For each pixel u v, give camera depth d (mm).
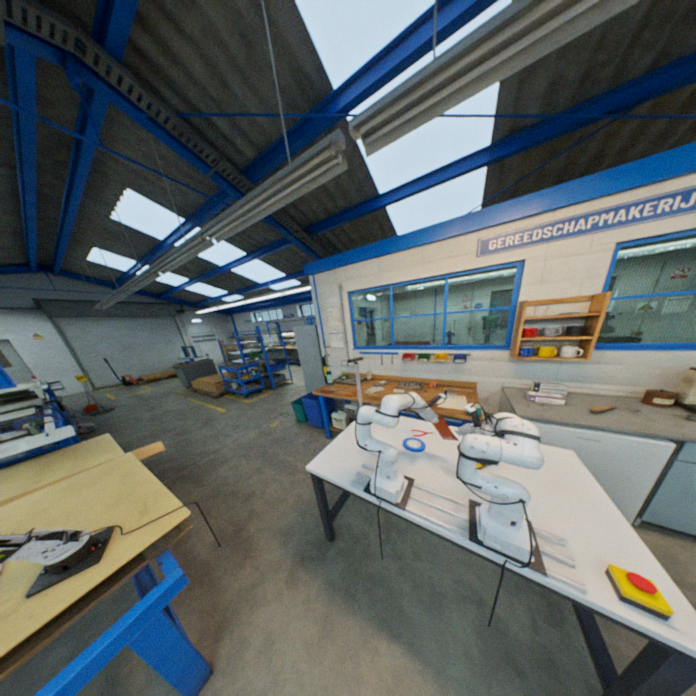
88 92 1511
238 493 1644
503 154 1710
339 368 2643
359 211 2491
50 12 1044
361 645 821
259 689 740
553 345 1463
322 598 971
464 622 859
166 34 1247
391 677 742
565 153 1806
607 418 1127
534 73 1336
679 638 422
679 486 1005
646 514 1110
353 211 2528
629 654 749
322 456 1100
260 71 1399
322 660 792
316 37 1273
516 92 1439
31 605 530
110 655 532
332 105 1497
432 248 1649
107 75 1289
